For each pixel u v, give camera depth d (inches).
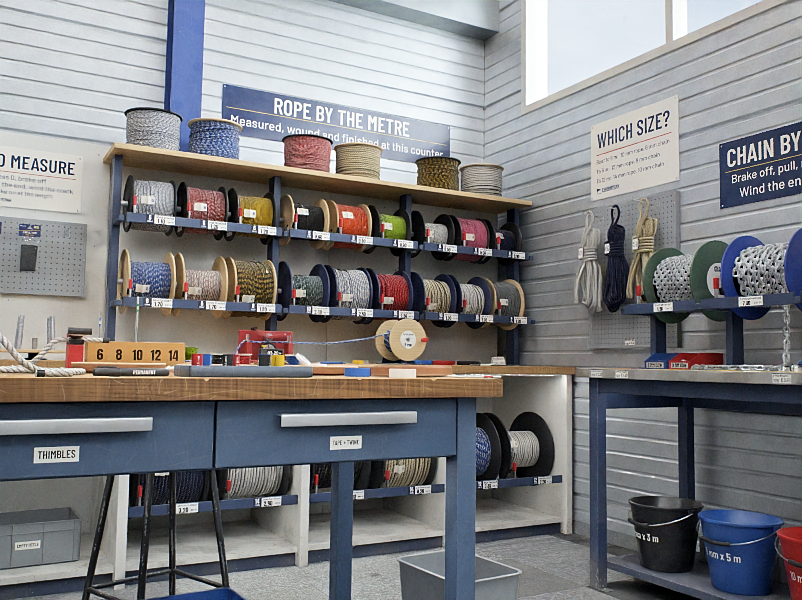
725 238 137.60
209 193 150.11
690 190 144.85
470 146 202.26
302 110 179.45
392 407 64.73
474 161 202.59
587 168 169.47
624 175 159.45
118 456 54.00
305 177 159.45
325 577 130.18
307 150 159.28
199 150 149.73
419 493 150.36
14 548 120.63
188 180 158.24
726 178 137.82
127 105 160.54
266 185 166.35
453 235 174.25
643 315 137.37
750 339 132.19
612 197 162.40
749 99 134.78
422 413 66.09
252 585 124.95
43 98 152.80
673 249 137.43
